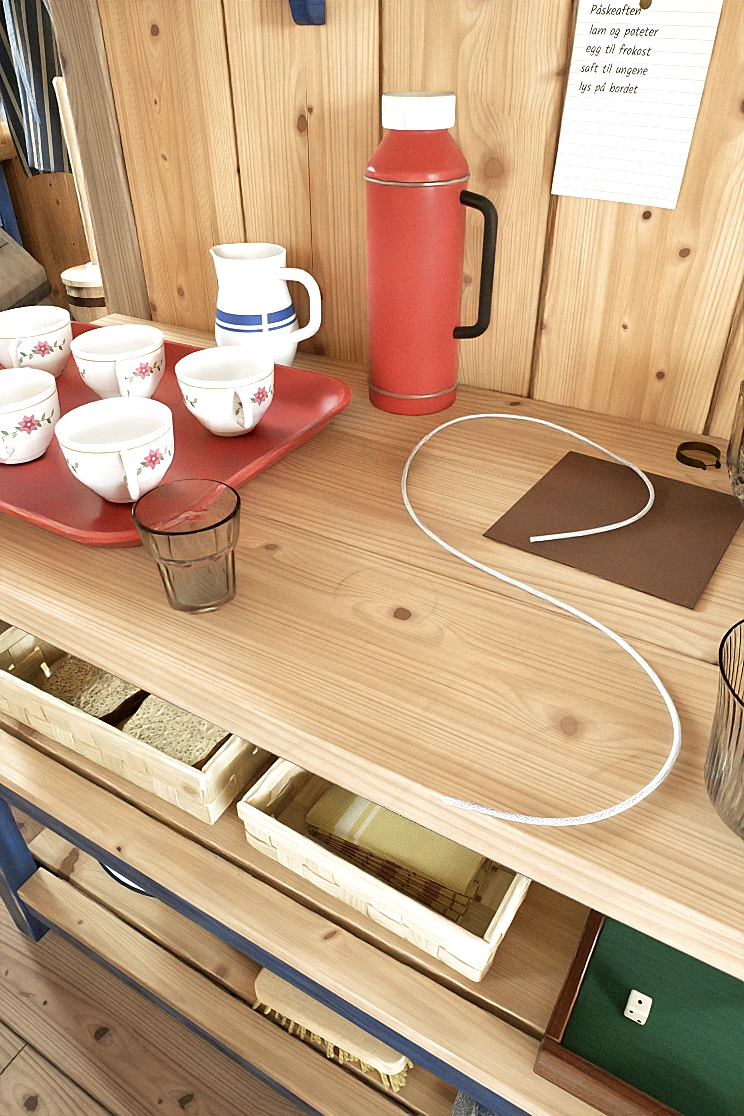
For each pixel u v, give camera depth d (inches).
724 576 19.60
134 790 30.66
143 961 37.12
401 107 22.60
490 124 24.76
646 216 23.78
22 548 21.14
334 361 32.27
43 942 43.13
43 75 75.52
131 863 28.54
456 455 25.21
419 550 20.76
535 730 15.48
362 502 22.86
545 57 23.07
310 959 25.02
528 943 25.34
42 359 29.50
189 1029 39.28
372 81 26.17
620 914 13.23
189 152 31.24
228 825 29.26
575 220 24.92
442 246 24.43
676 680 16.57
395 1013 23.61
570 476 23.81
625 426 26.79
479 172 25.72
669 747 15.06
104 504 22.85
